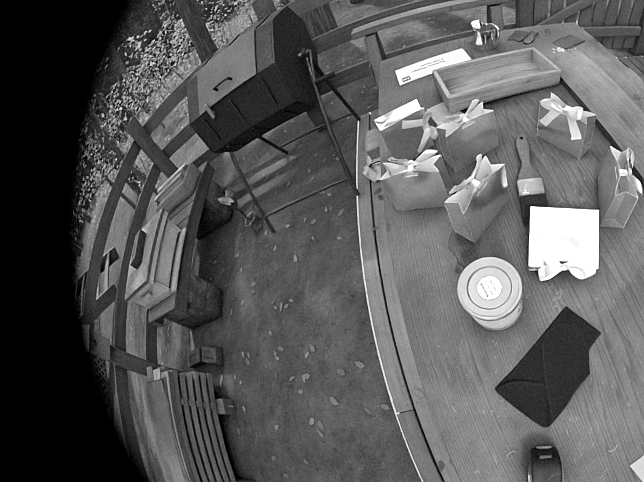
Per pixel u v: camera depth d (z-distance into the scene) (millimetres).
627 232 539
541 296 475
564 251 472
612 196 473
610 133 636
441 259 497
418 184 488
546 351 429
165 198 765
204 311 879
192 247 870
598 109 676
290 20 785
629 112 679
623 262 510
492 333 442
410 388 1026
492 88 649
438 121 639
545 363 420
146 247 504
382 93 723
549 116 577
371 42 1128
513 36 883
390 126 500
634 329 453
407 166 475
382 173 582
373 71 1242
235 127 777
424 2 1391
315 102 1101
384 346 1101
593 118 553
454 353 423
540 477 286
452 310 456
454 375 406
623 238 533
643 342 443
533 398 393
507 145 628
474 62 701
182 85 706
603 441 365
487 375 410
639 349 437
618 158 521
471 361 419
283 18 718
